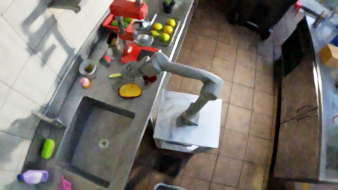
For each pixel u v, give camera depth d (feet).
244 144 5.721
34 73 2.279
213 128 3.302
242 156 5.553
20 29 1.749
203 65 6.917
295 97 4.915
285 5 5.562
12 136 2.031
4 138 1.864
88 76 3.442
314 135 3.530
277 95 6.529
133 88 3.301
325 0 10.038
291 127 4.697
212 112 3.429
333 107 3.549
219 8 8.408
